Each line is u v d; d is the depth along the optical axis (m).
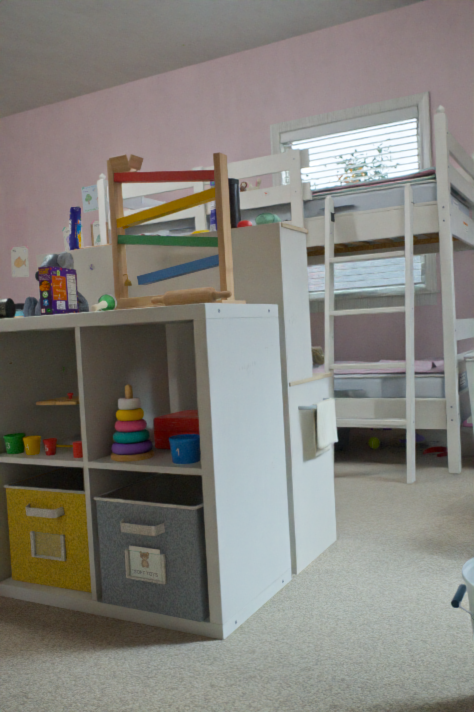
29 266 6.127
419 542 2.125
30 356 2.004
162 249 2.053
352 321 4.716
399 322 4.560
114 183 1.908
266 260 1.890
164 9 4.281
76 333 1.683
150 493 1.872
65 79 5.349
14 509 1.861
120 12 4.289
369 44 4.540
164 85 5.327
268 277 1.891
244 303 1.804
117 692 1.327
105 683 1.364
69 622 1.666
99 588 1.716
